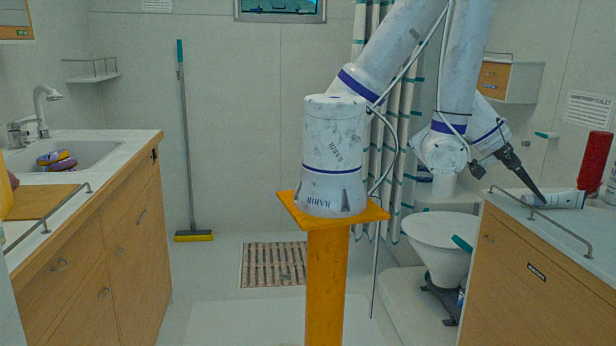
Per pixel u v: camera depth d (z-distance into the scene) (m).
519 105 1.745
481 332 1.253
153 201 1.578
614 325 0.779
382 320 1.829
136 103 2.259
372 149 1.944
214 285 2.060
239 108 2.334
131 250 1.296
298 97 2.351
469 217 1.793
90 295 0.976
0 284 0.472
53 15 1.722
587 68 1.380
